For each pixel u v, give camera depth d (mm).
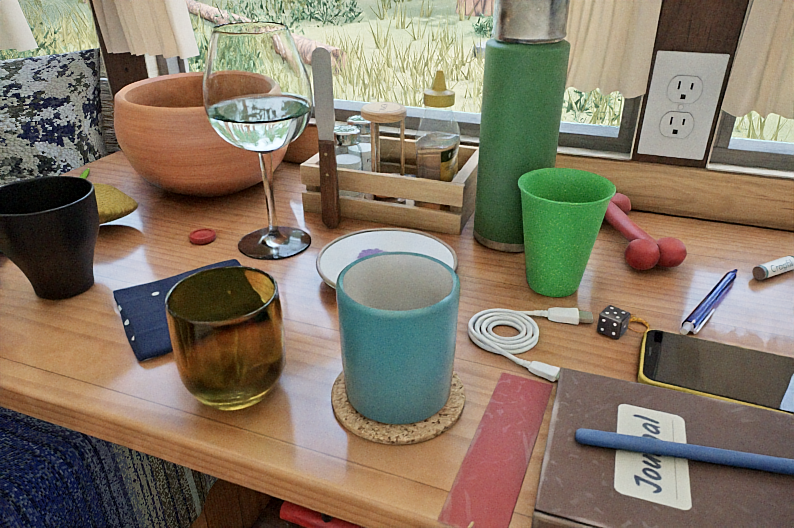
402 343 392
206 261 651
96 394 471
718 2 638
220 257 659
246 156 735
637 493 366
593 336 533
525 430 434
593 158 757
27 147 938
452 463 409
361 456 415
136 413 452
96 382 483
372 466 407
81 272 585
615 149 762
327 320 555
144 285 594
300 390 473
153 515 901
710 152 704
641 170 742
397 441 421
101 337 534
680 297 587
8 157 934
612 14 667
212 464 429
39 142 943
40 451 739
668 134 707
